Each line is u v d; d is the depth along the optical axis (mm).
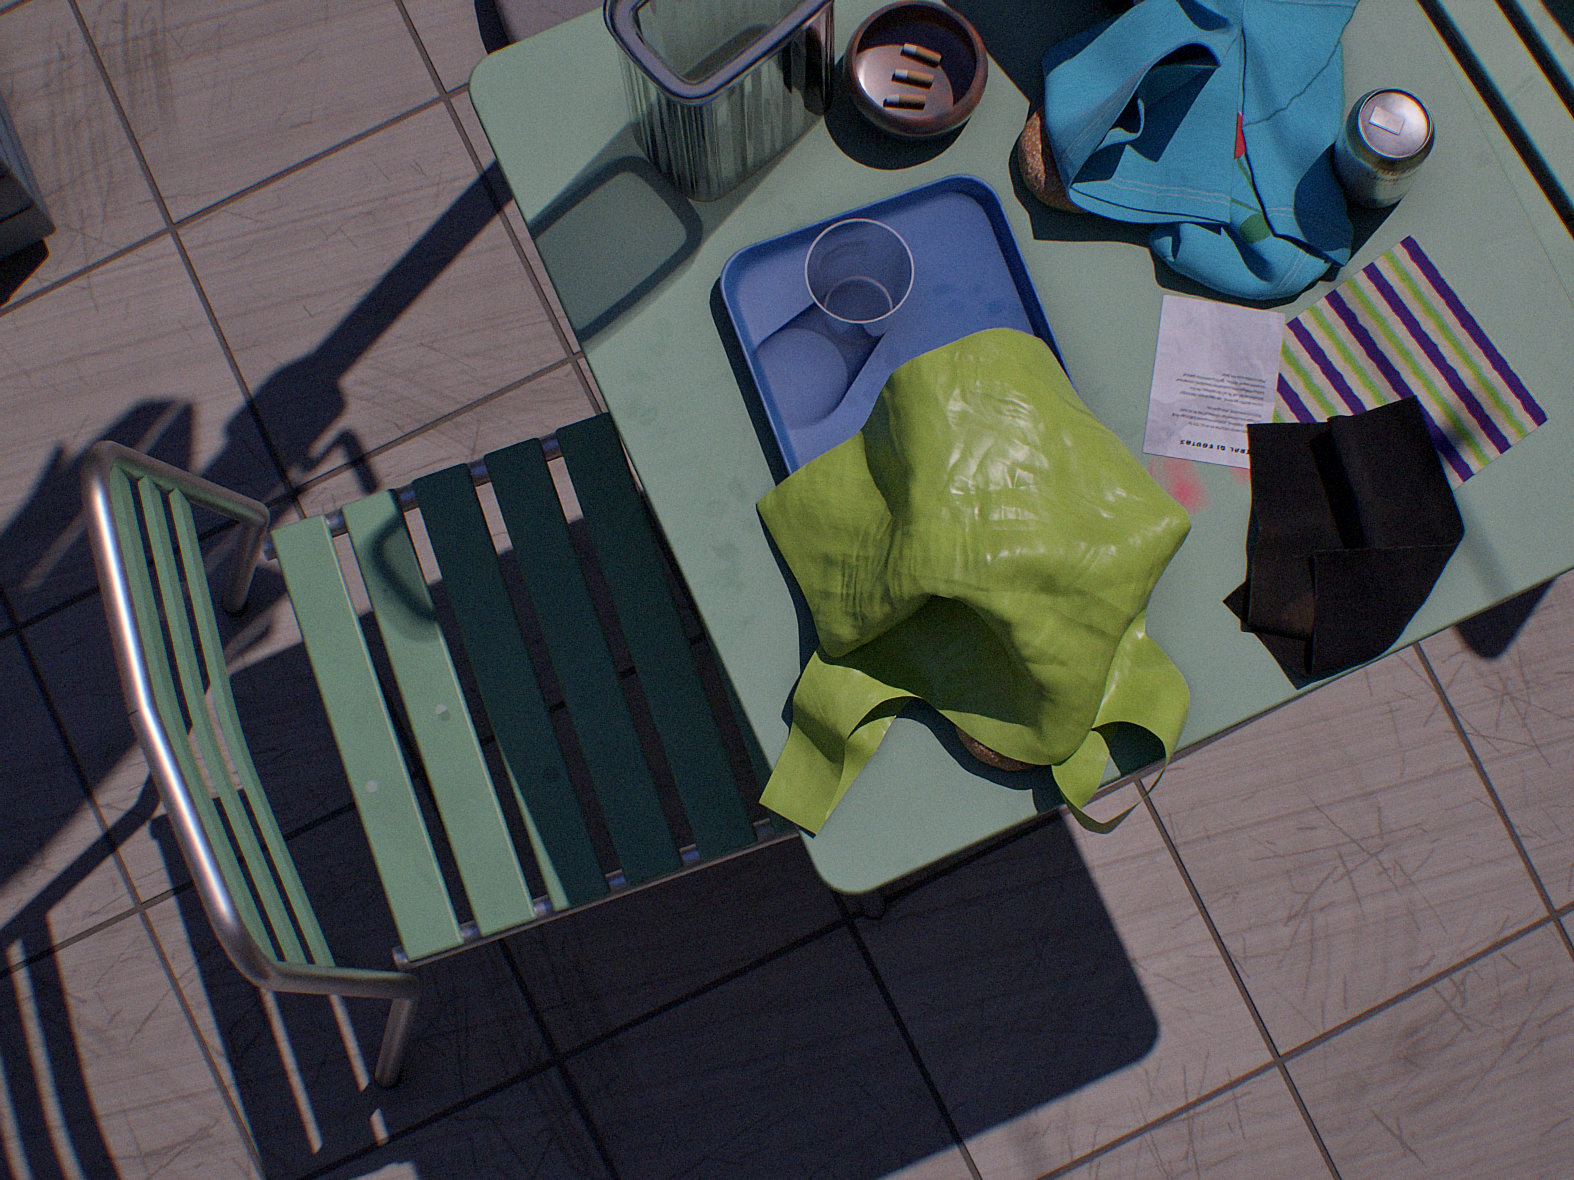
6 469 3107
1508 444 2343
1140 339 2360
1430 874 3023
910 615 2239
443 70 3184
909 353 2356
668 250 2375
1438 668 3061
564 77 2402
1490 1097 2981
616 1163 2975
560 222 2380
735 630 2320
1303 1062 2989
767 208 2381
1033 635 2214
